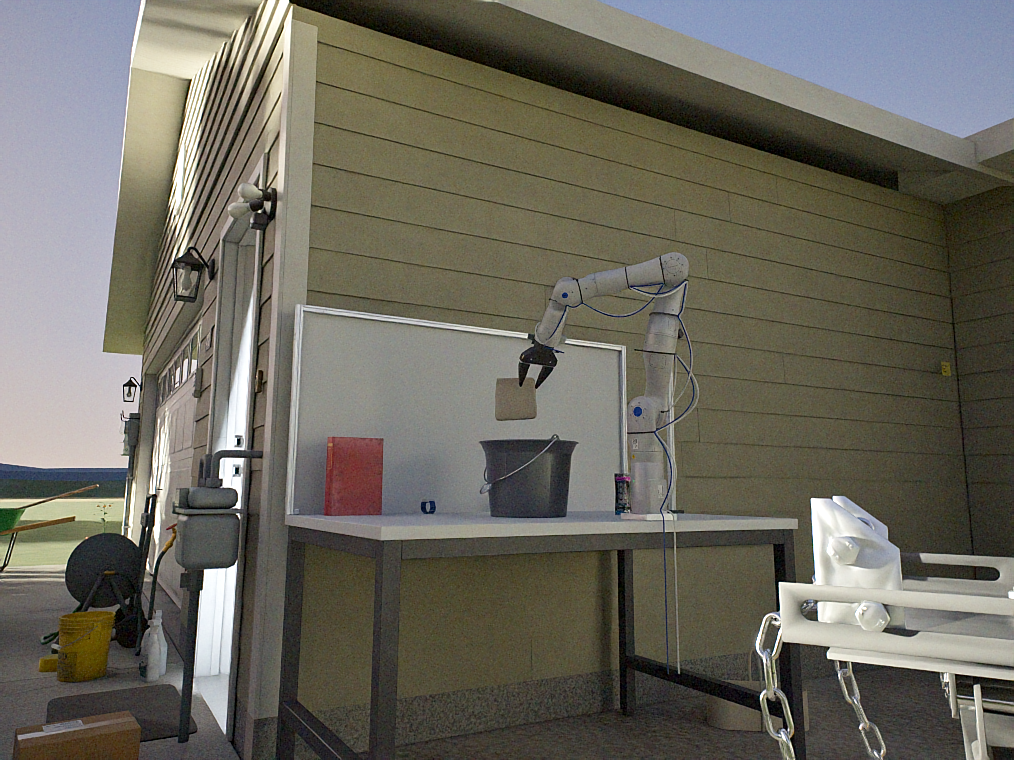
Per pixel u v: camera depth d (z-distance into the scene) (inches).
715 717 108.74
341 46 108.54
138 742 90.11
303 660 95.43
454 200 114.66
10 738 104.30
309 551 97.49
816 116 133.48
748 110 137.98
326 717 96.16
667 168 136.84
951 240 175.99
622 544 78.92
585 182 127.21
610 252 127.99
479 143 118.02
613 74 129.58
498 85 121.05
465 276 113.96
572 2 108.95
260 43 125.49
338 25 108.90
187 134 235.00
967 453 169.00
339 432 98.26
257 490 102.72
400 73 112.89
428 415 104.97
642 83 132.14
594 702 115.53
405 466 102.31
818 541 19.00
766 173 150.01
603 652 117.35
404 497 101.69
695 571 128.28
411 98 113.06
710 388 135.41
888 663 17.45
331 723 96.36
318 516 88.11
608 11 112.12
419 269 110.36
